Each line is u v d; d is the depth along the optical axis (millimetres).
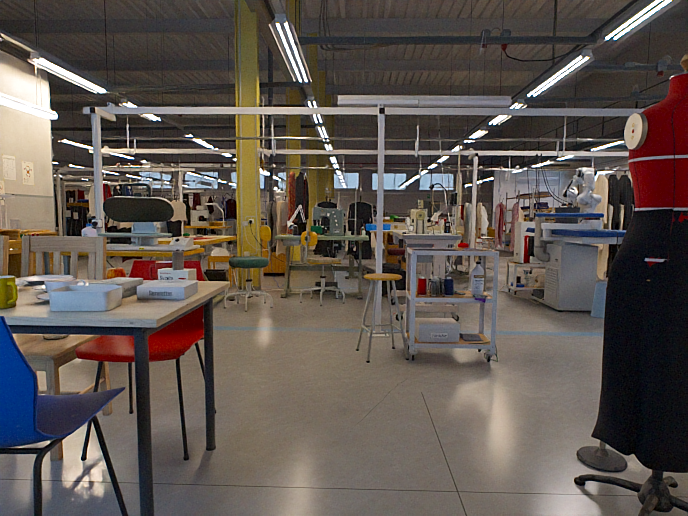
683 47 12931
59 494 1710
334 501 1687
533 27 12982
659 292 1455
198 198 13139
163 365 3191
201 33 13263
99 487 1757
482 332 3600
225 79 19137
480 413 2459
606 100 7534
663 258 1442
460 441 2149
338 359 3366
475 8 12395
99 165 4007
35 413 1089
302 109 4158
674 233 1436
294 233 5870
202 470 1883
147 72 18493
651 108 1471
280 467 1912
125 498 1691
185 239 3529
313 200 13630
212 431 2039
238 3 6117
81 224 11084
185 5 12383
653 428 1477
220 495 1716
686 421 1443
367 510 1637
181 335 2235
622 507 1666
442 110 4123
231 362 3272
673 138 1425
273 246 6951
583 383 2921
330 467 1916
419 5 12256
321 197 17071
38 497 1135
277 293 6201
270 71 15023
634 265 1492
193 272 1852
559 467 1931
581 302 5157
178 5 12497
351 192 29918
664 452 1467
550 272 5351
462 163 29596
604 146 12169
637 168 1513
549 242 5643
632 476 1867
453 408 2521
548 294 5412
